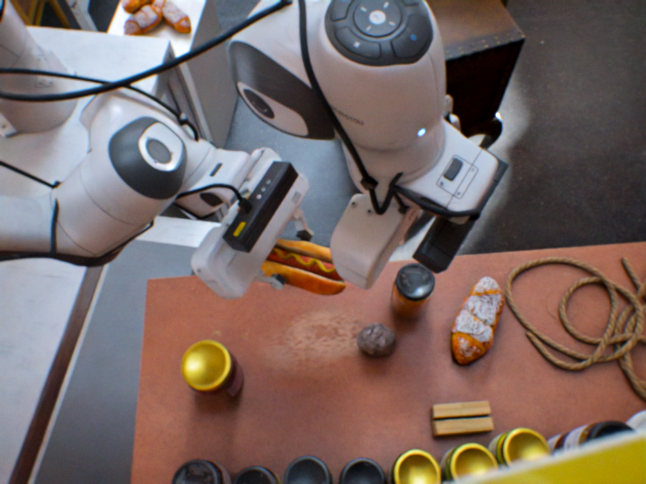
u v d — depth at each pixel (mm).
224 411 826
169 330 882
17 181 1004
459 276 909
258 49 412
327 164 2146
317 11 379
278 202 680
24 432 814
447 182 466
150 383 847
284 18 404
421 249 501
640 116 2207
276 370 850
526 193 2068
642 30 2404
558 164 2119
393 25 356
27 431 815
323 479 687
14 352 866
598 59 2340
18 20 916
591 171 2102
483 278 877
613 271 906
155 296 908
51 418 1622
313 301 897
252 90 431
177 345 871
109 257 640
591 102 2243
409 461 708
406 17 357
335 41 357
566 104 2242
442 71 388
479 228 2010
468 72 1635
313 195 2088
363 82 362
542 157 2135
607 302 884
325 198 2081
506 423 808
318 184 2108
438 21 1620
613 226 2000
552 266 913
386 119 387
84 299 936
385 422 813
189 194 643
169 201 596
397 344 863
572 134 2178
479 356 838
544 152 2145
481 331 823
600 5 2475
